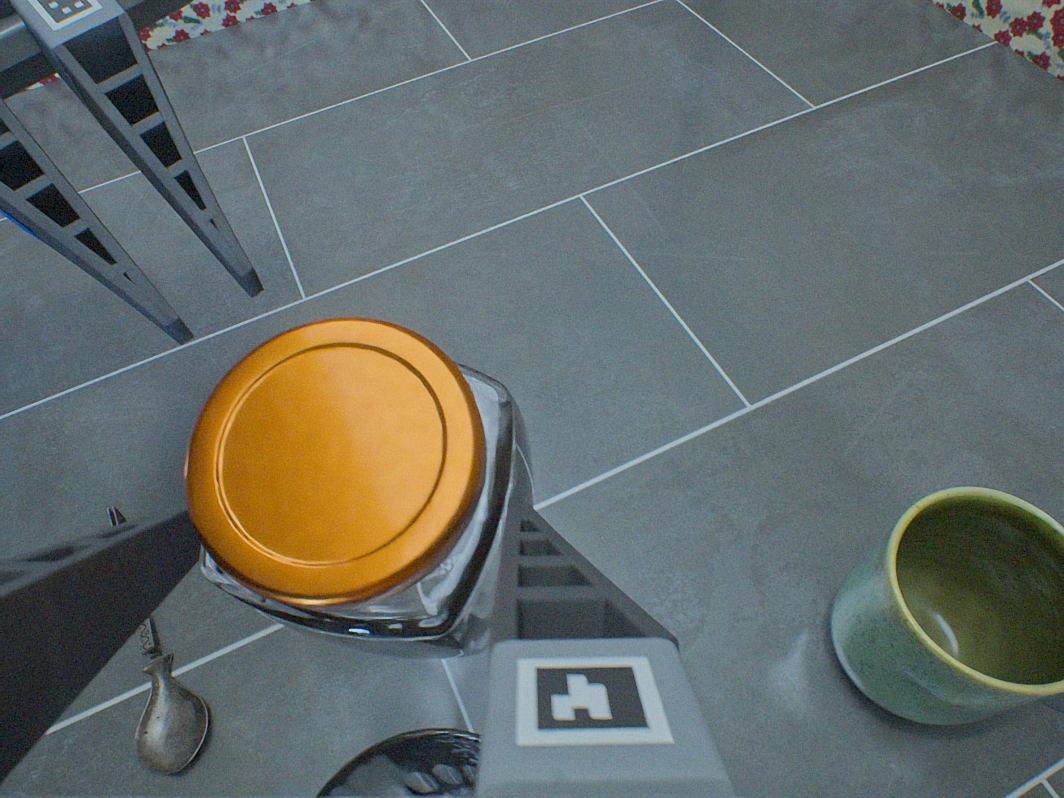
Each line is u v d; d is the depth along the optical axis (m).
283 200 0.556
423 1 0.720
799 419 0.409
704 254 0.488
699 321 0.455
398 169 0.566
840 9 0.654
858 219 0.496
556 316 0.466
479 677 0.341
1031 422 0.396
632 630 0.082
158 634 0.365
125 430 0.441
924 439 0.395
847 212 0.501
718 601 0.353
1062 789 0.295
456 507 0.131
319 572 0.127
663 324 0.456
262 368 0.144
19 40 0.184
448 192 0.546
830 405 0.412
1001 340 0.429
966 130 0.543
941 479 0.381
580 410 0.424
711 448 0.402
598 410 0.423
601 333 0.456
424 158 0.572
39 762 0.333
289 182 0.568
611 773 0.056
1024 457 0.384
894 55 0.606
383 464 0.135
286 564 0.128
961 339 0.432
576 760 0.057
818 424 0.406
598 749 0.059
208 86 0.660
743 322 0.452
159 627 0.367
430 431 0.137
